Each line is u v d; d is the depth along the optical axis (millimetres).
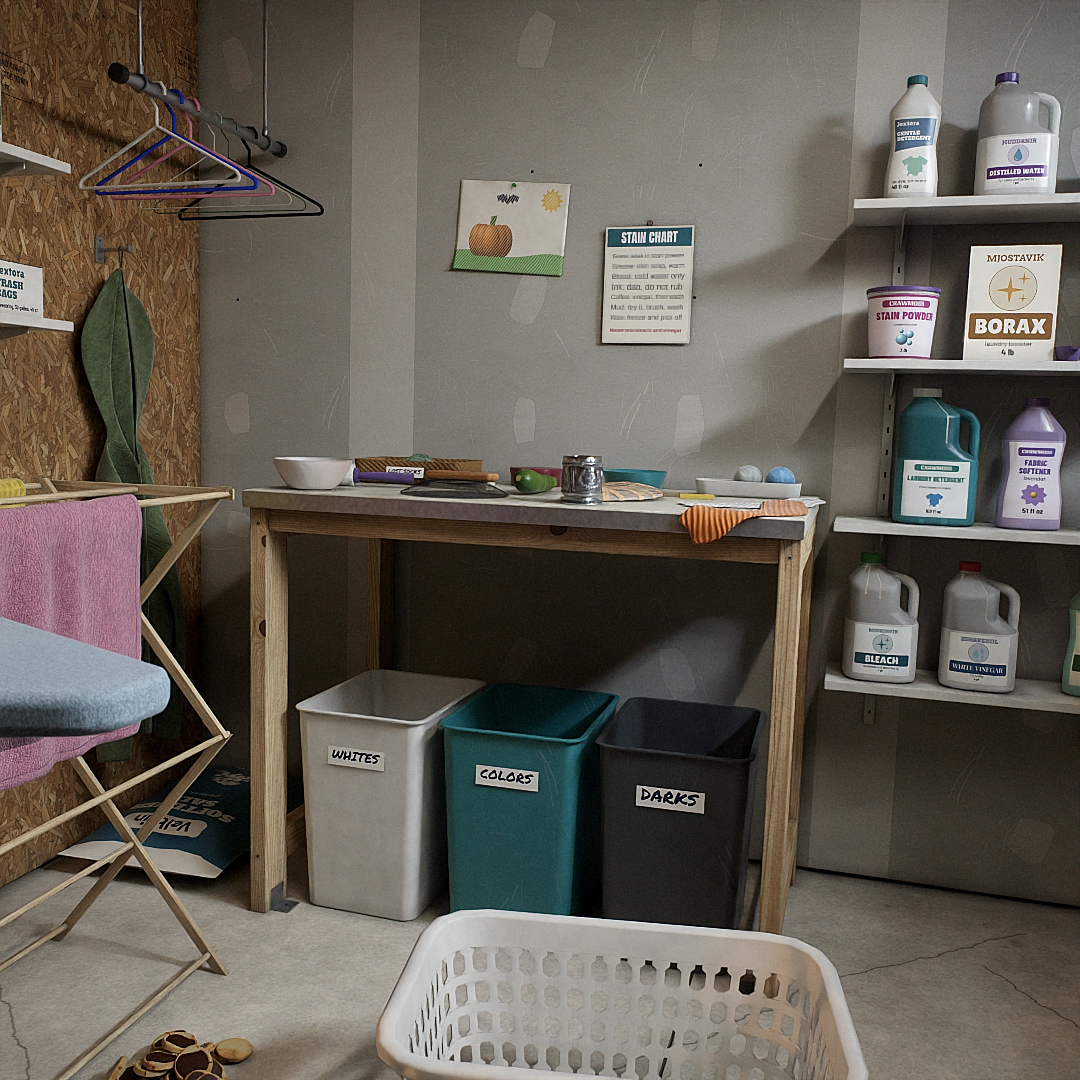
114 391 2512
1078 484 2316
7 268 2028
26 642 813
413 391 2746
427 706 2584
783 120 2418
